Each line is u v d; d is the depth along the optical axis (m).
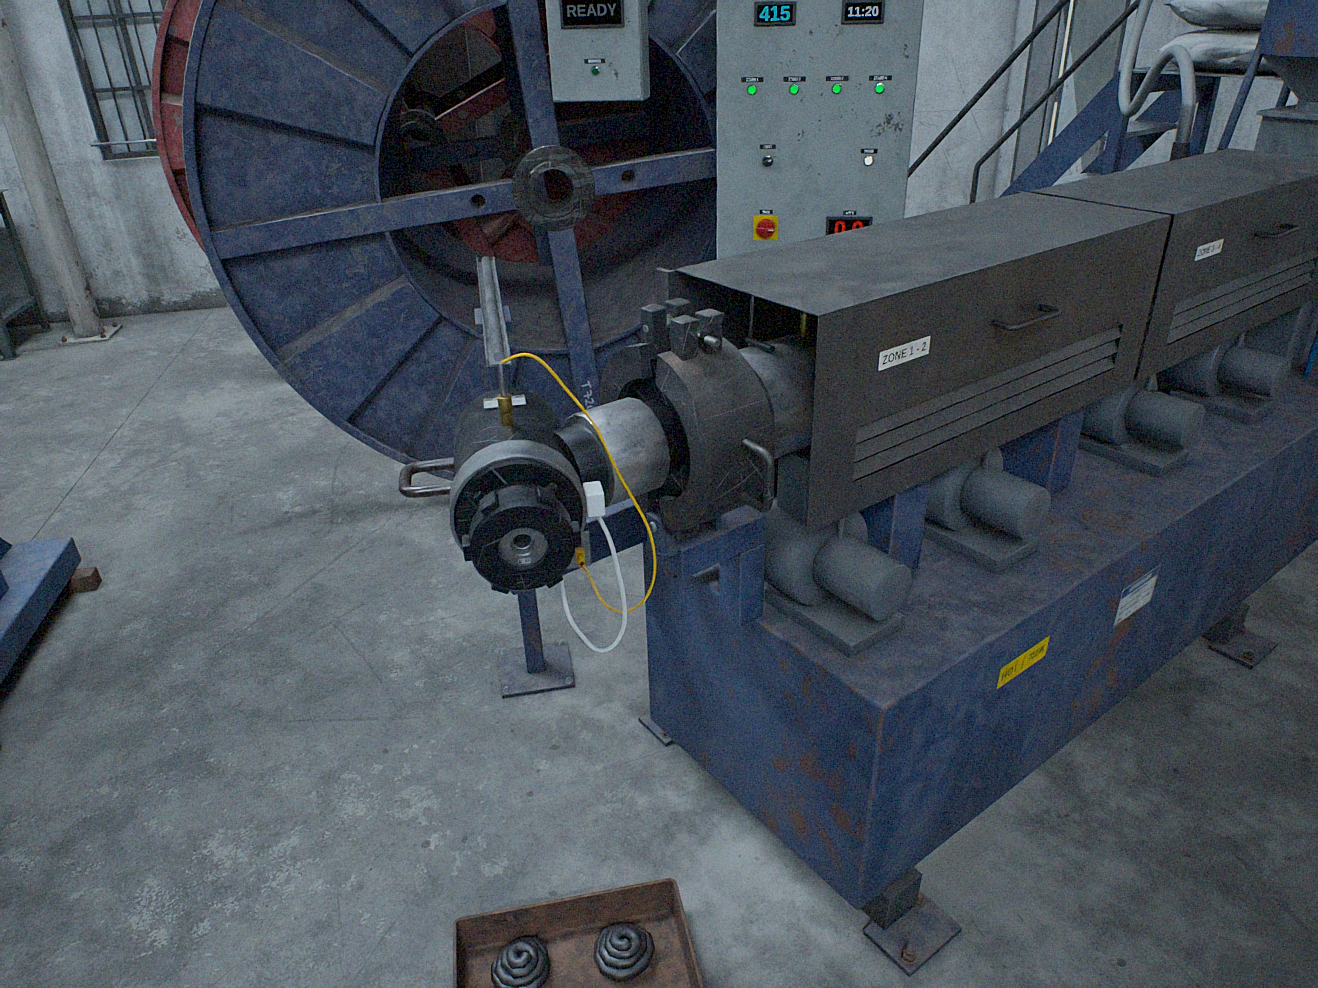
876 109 2.324
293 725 2.354
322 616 2.779
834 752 1.597
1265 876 1.858
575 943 1.779
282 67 2.603
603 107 4.257
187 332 5.351
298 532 3.234
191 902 1.883
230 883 1.924
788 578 1.584
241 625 2.748
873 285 1.377
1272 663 2.451
